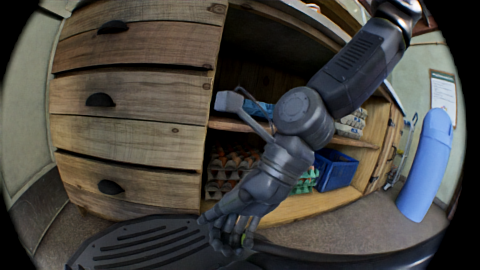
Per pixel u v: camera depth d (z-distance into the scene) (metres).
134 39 0.220
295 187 0.655
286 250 0.148
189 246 0.228
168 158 0.320
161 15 0.217
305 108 0.136
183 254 0.204
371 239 0.382
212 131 0.924
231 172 0.572
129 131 0.280
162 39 0.238
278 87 0.930
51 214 0.183
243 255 0.225
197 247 0.229
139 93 0.262
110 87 0.239
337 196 0.687
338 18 0.740
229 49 0.697
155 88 0.268
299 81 0.948
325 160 0.728
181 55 0.260
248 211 0.200
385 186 0.883
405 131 1.118
